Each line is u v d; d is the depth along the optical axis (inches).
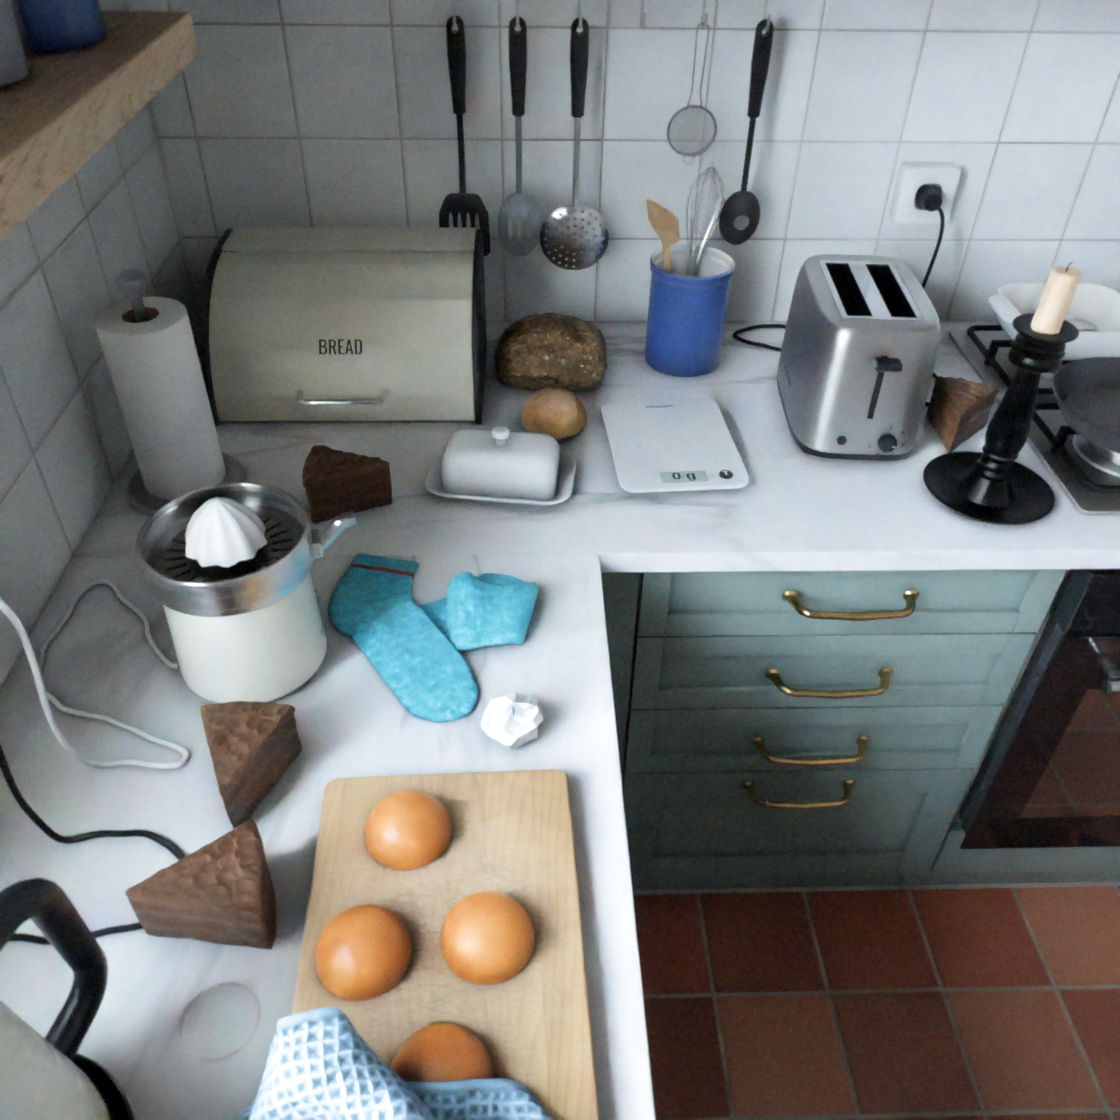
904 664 54.16
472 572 44.83
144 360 43.08
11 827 33.97
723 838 64.25
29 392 41.57
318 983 29.05
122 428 51.18
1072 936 70.15
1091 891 72.96
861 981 67.35
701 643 52.22
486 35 53.80
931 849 65.21
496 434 48.10
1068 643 50.66
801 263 62.72
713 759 58.50
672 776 59.43
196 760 36.32
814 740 58.12
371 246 55.41
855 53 54.92
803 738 57.97
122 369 43.42
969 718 56.78
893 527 47.91
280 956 30.50
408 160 57.93
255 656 36.53
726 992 66.61
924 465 52.14
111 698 38.61
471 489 48.81
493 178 58.74
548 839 33.00
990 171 59.34
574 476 49.87
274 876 32.65
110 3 50.07
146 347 42.75
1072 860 66.55
